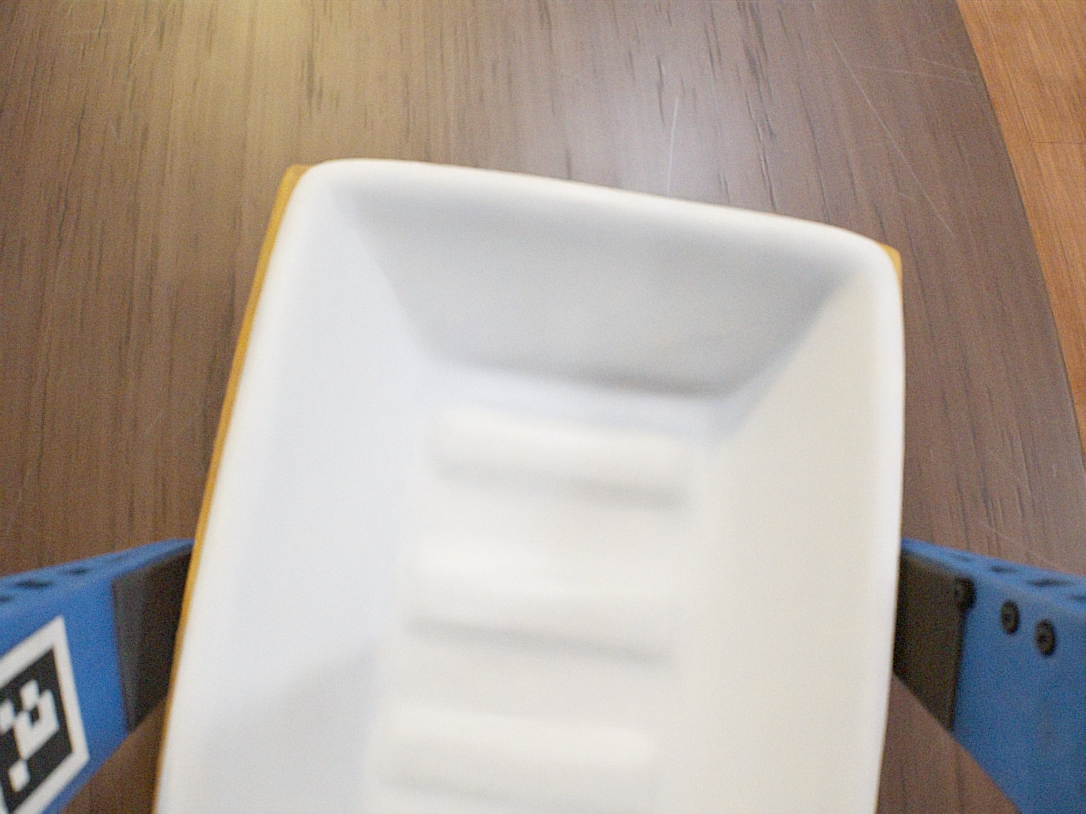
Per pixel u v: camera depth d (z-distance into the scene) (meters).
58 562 0.139
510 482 0.122
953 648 0.090
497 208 0.106
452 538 0.120
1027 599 0.076
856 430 0.100
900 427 0.099
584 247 0.108
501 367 0.126
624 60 0.168
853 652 0.092
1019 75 1.046
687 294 0.112
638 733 0.113
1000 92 1.037
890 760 0.134
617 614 0.115
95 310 0.151
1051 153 1.015
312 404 0.104
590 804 0.109
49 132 0.161
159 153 0.160
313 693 0.105
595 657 0.116
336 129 0.162
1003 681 0.080
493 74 0.166
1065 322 0.952
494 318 0.121
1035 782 0.072
